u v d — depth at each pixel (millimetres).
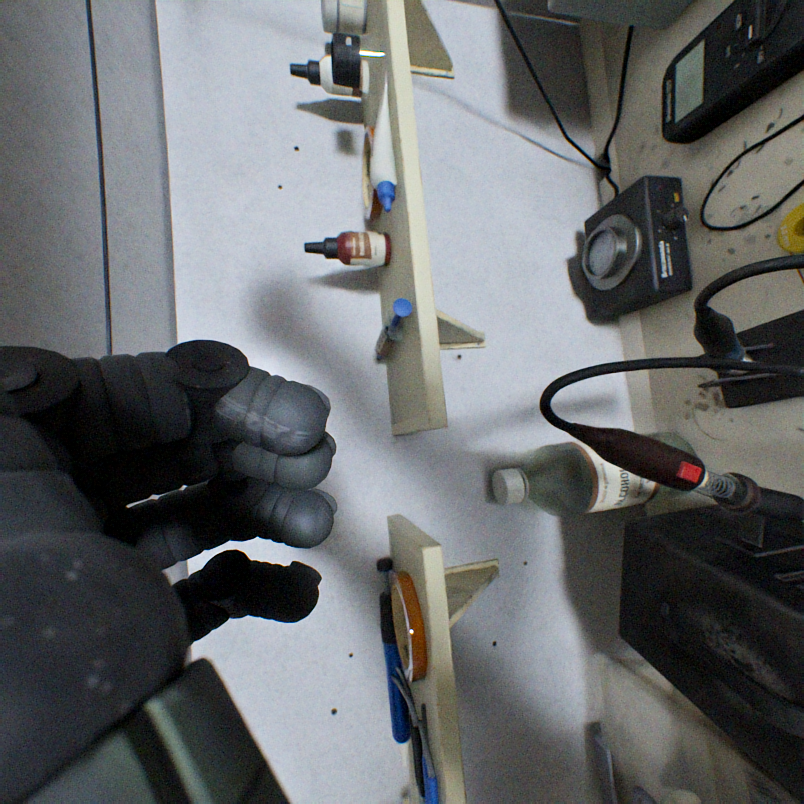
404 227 338
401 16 343
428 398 312
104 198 226
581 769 465
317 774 399
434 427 311
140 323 366
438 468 463
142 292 373
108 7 377
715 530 337
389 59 346
